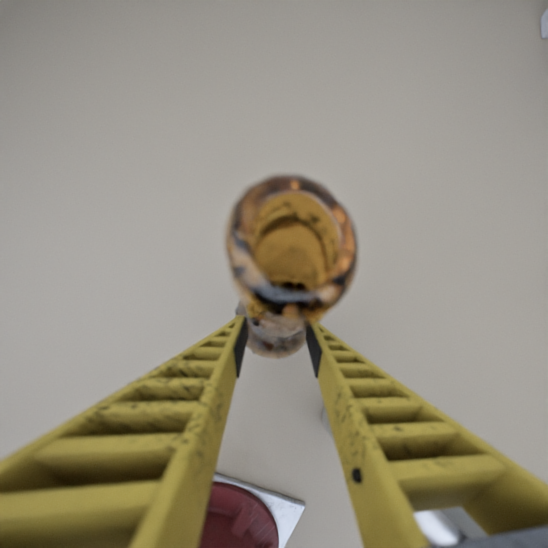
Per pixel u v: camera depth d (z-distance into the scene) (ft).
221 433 0.194
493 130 0.938
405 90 0.838
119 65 0.651
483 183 0.959
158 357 0.773
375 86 0.813
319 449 0.953
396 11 0.796
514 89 0.934
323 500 0.989
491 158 0.952
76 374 0.727
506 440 1.185
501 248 1.022
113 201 0.689
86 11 0.622
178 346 0.782
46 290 0.682
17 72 0.608
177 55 0.678
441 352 1.024
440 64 0.854
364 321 0.922
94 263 0.699
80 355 0.722
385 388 0.216
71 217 0.672
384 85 0.819
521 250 1.048
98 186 0.677
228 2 0.688
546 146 1.004
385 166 0.858
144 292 0.739
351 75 0.791
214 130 0.723
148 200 0.709
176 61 0.679
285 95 0.754
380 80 0.814
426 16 0.820
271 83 0.741
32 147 0.633
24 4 0.594
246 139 0.746
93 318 0.717
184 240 0.744
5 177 0.629
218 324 0.801
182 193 0.726
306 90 0.766
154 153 0.696
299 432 0.923
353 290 0.894
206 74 0.699
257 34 0.715
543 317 1.131
